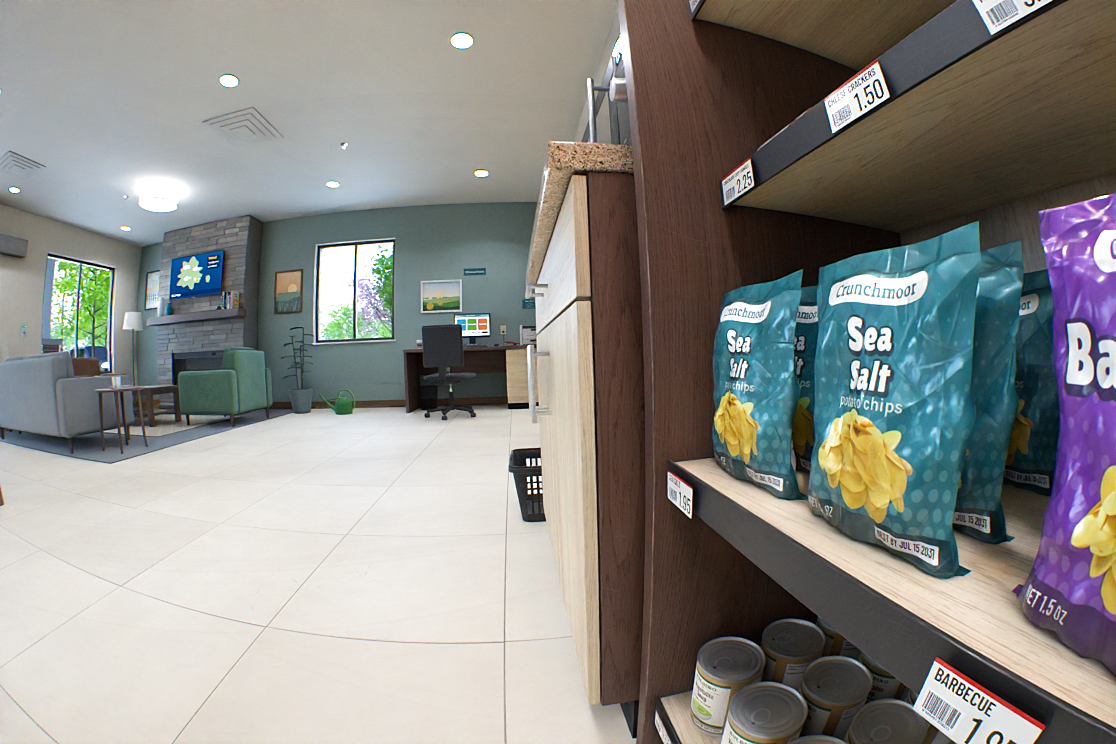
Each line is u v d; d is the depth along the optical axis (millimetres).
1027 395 198
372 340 5014
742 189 380
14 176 1135
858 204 399
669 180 429
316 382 4913
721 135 439
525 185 4736
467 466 2281
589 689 484
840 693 288
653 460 431
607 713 555
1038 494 182
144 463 1738
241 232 4325
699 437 438
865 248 475
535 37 2157
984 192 290
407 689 591
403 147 3480
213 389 3192
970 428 140
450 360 3984
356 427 3544
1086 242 74
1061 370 91
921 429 164
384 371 5063
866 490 196
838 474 215
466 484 1946
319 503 1561
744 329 345
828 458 224
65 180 1805
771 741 255
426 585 999
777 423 302
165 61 1350
